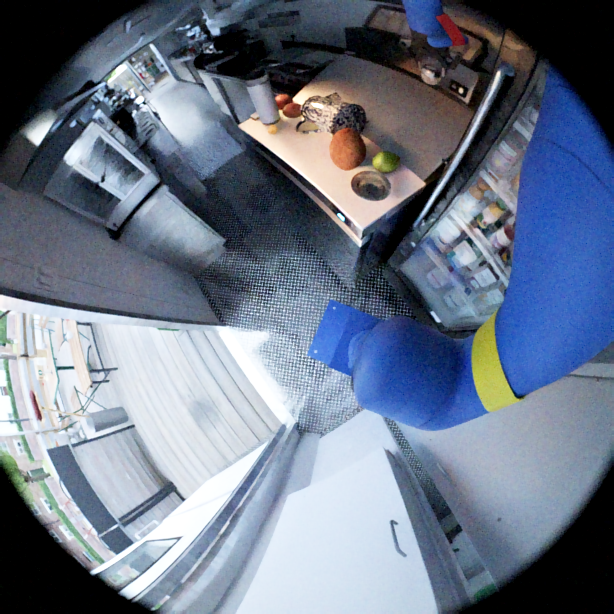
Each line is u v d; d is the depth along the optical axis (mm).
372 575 139
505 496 194
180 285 1338
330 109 454
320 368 1462
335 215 658
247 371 1530
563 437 161
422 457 595
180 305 1184
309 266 1572
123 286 769
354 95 535
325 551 259
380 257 1091
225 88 1303
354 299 1493
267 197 1715
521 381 69
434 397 130
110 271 719
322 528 353
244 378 1528
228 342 1581
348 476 550
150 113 1022
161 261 1268
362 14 273
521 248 58
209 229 1366
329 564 210
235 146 1897
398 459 618
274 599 113
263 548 371
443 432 636
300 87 755
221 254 1696
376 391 143
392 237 861
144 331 1733
